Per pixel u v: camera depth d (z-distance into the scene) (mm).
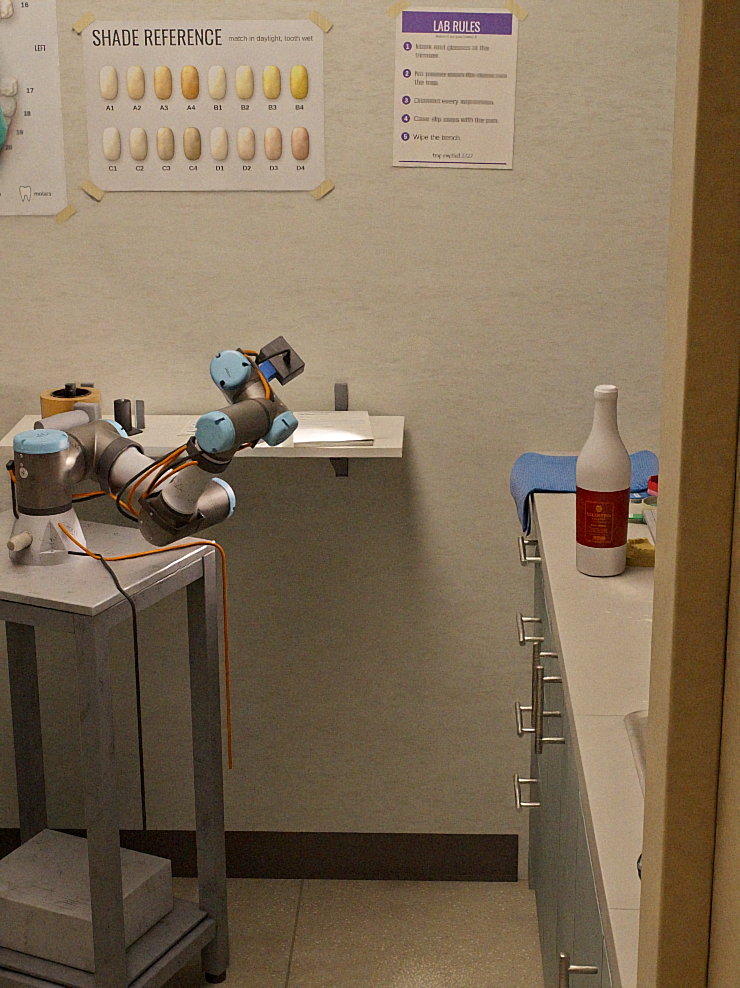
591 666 2235
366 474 3284
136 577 2762
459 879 3514
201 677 2983
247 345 3221
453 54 3055
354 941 3297
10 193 3155
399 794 3475
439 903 3430
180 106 3097
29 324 3225
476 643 3375
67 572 2788
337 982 3162
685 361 478
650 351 3196
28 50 3080
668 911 527
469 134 3094
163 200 3149
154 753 3469
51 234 3175
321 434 3064
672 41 3035
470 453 3265
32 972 2929
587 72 3056
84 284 3199
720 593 497
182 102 3095
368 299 3187
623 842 1779
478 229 3143
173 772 3479
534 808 3289
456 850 3503
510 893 3466
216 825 3068
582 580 2554
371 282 3178
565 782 2494
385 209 3139
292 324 3206
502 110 3079
